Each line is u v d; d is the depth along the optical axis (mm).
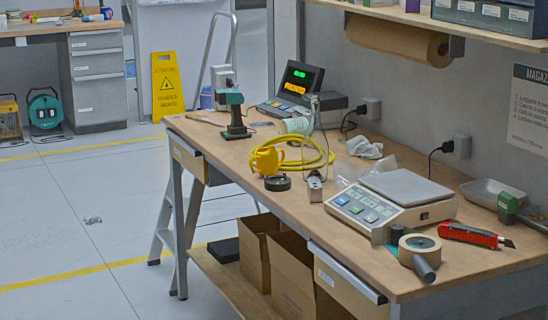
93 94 6100
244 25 11575
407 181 2267
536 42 1918
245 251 3224
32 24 5897
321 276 2194
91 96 6097
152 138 6079
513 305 2061
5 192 4985
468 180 2516
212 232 4330
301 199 2378
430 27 2238
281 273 2874
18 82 6362
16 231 4385
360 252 2014
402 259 1931
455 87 2564
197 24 6516
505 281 1976
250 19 12157
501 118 2383
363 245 2055
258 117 3291
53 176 5264
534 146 2265
